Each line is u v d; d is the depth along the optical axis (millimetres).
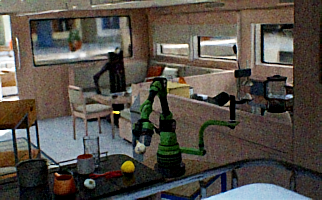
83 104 5836
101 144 5945
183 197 2088
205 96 4172
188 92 4019
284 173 2709
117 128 6778
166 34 7891
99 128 6492
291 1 5165
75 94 5945
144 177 1931
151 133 2041
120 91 7156
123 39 9585
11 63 10627
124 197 1293
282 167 1517
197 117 3460
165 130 2324
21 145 6062
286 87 4966
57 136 6469
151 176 1939
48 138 6381
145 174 1968
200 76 5828
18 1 3875
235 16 6133
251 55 5974
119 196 1286
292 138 2543
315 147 2407
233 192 1363
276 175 2773
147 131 2011
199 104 3390
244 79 6242
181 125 3685
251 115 2893
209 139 3358
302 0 2348
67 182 1747
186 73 7268
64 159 5370
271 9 5523
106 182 1893
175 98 3687
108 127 6868
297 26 2401
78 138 6304
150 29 8401
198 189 2155
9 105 3890
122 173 1994
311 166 2450
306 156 2472
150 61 8345
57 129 6893
